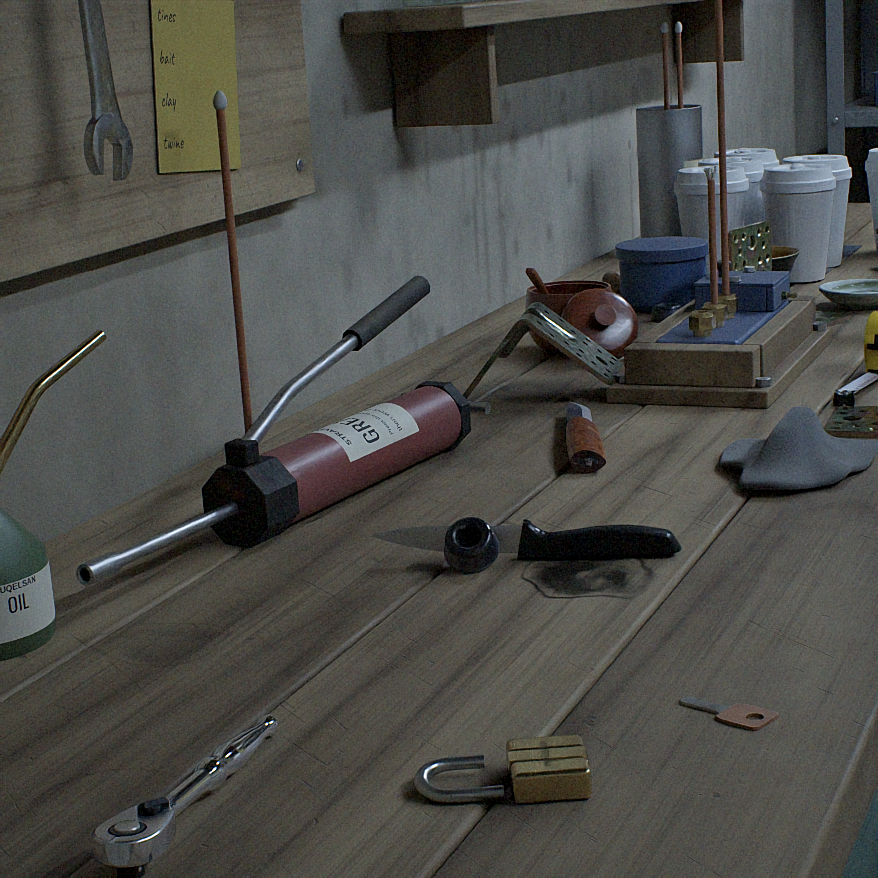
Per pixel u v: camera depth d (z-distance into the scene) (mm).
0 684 1044
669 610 1096
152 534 1323
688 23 2798
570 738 881
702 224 2200
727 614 1083
